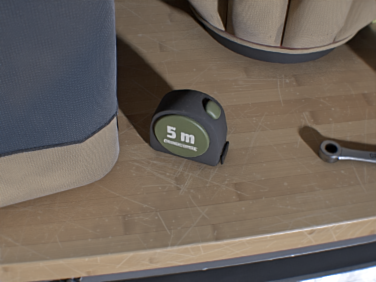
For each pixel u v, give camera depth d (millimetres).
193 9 592
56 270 409
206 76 561
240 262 478
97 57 338
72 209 434
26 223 422
